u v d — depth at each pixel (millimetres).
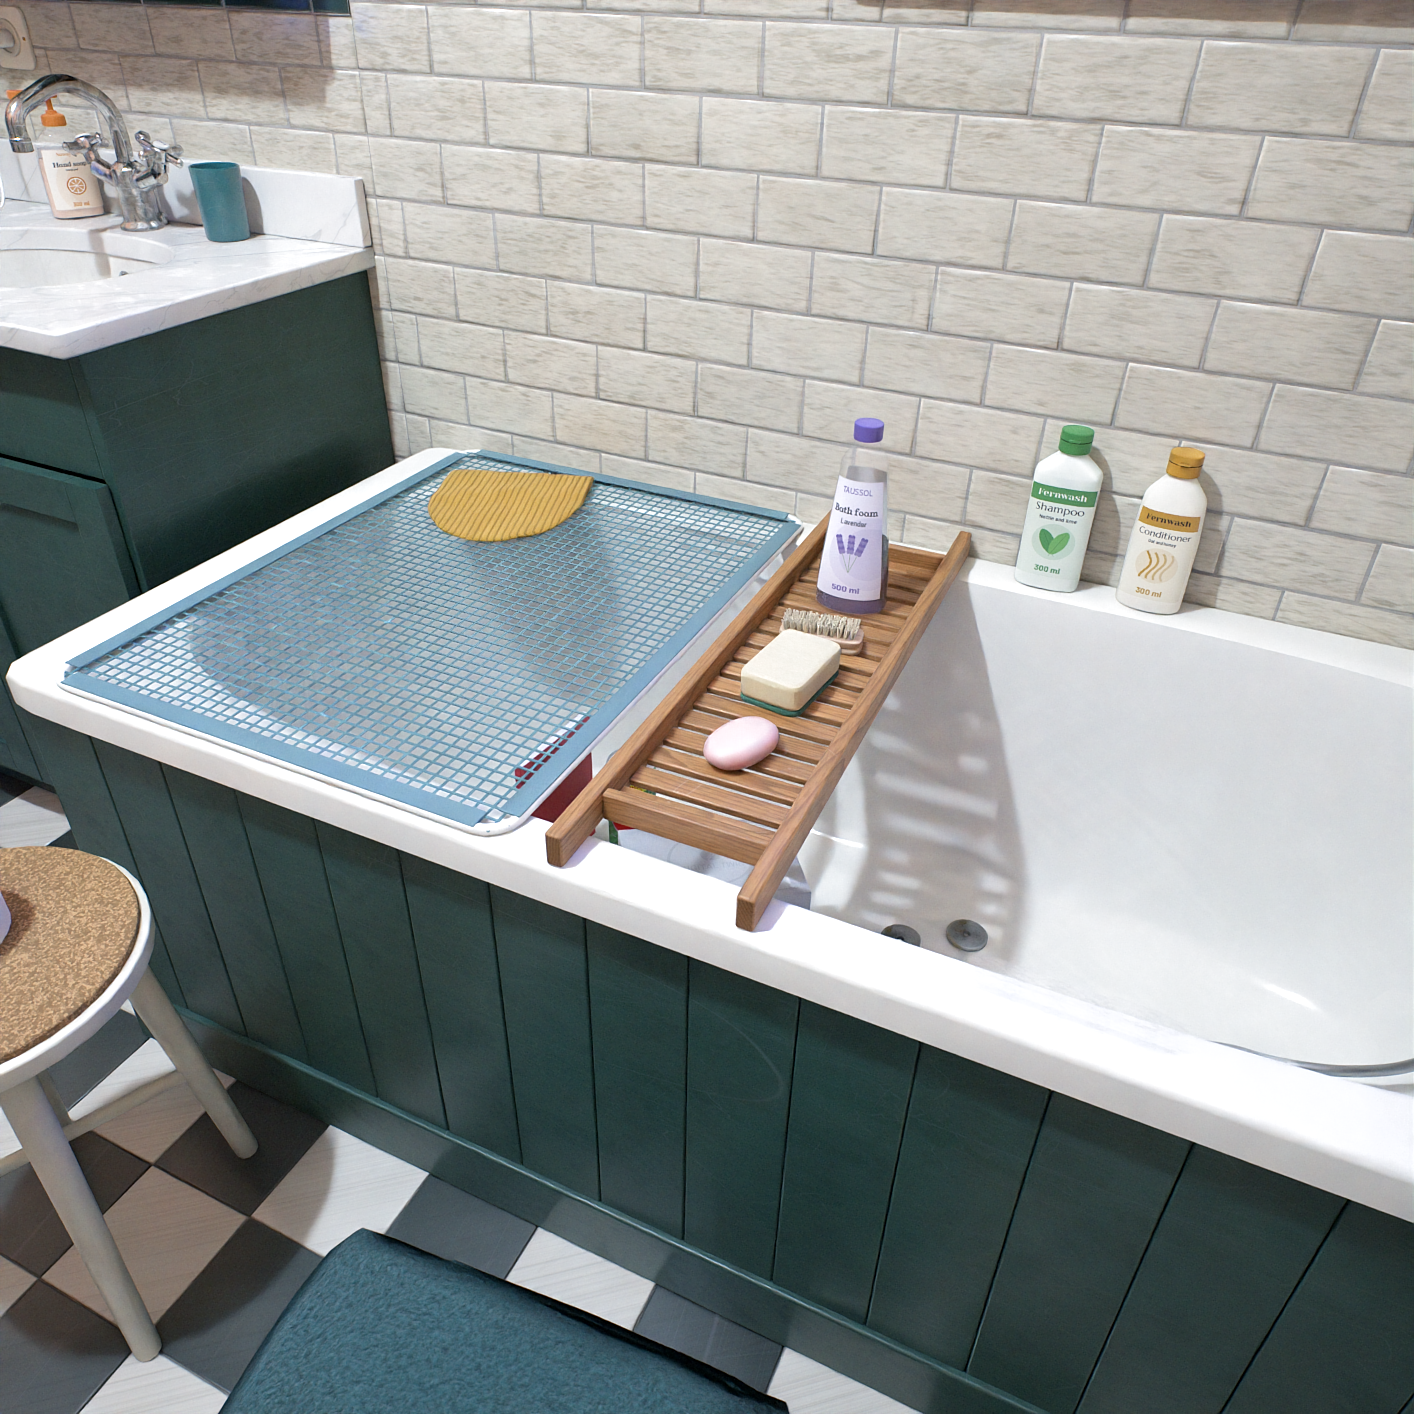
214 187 1520
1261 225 1104
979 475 1358
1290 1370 849
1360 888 1287
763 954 843
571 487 1523
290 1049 1314
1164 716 1330
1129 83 1091
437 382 1643
